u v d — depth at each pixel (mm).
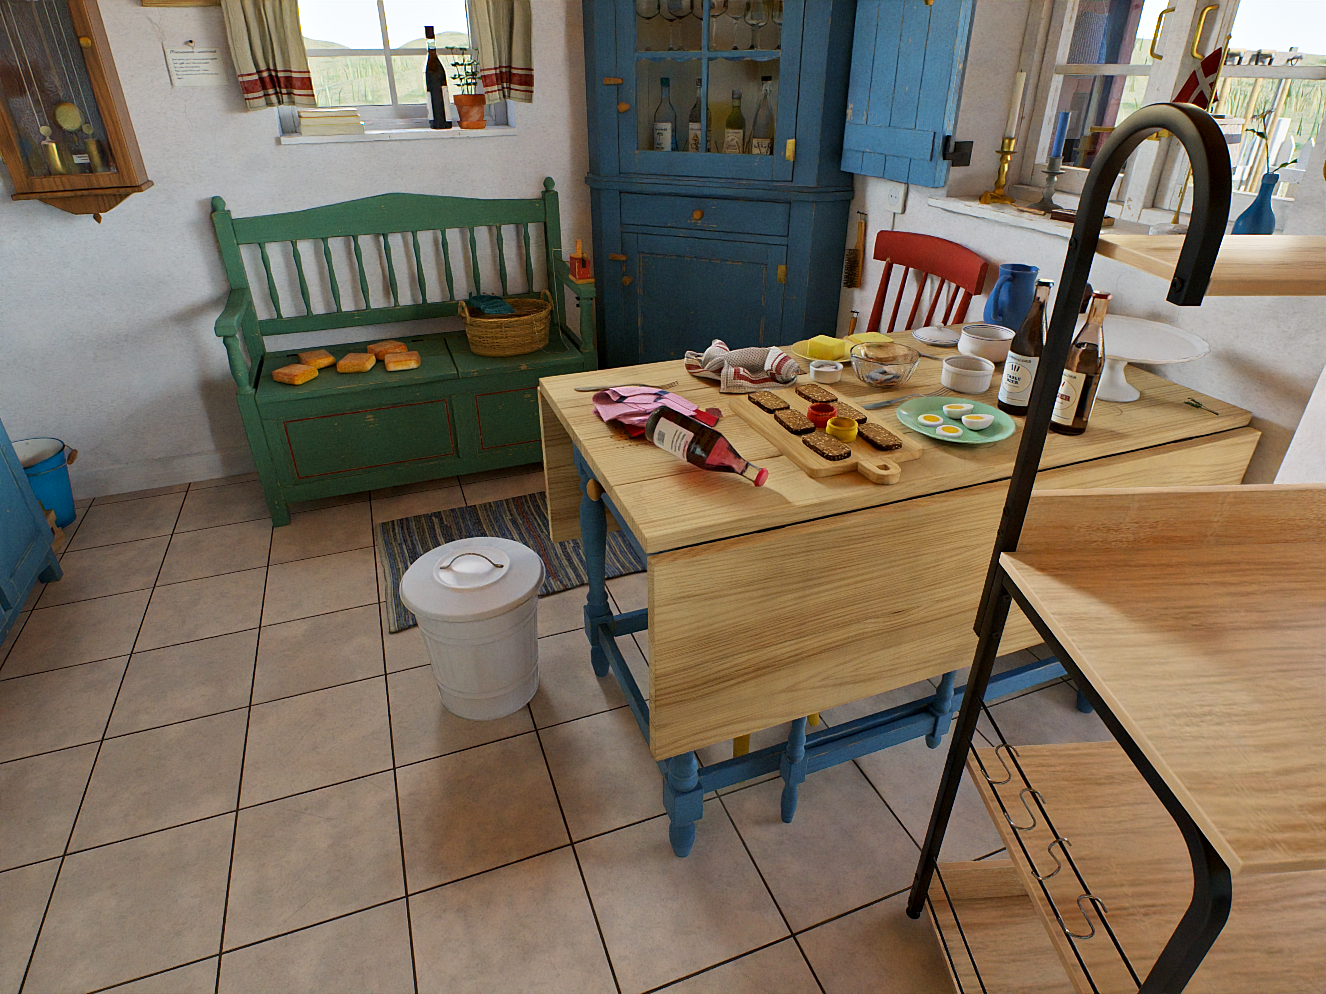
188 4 2067
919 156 1947
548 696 1749
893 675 1249
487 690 1635
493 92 2404
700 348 2710
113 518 2452
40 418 2419
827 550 1059
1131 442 1235
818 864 1372
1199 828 610
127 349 2421
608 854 1393
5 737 1631
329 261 2480
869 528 1069
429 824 1449
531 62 2399
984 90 1881
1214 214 582
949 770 1104
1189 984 809
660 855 1390
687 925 1274
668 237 2569
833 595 1106
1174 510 919
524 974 1204
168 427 2572
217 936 1253
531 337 2482
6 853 1383
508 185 2608
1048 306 1738
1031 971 1158
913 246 2049
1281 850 570
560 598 2074
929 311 2015
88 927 1263
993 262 1870
